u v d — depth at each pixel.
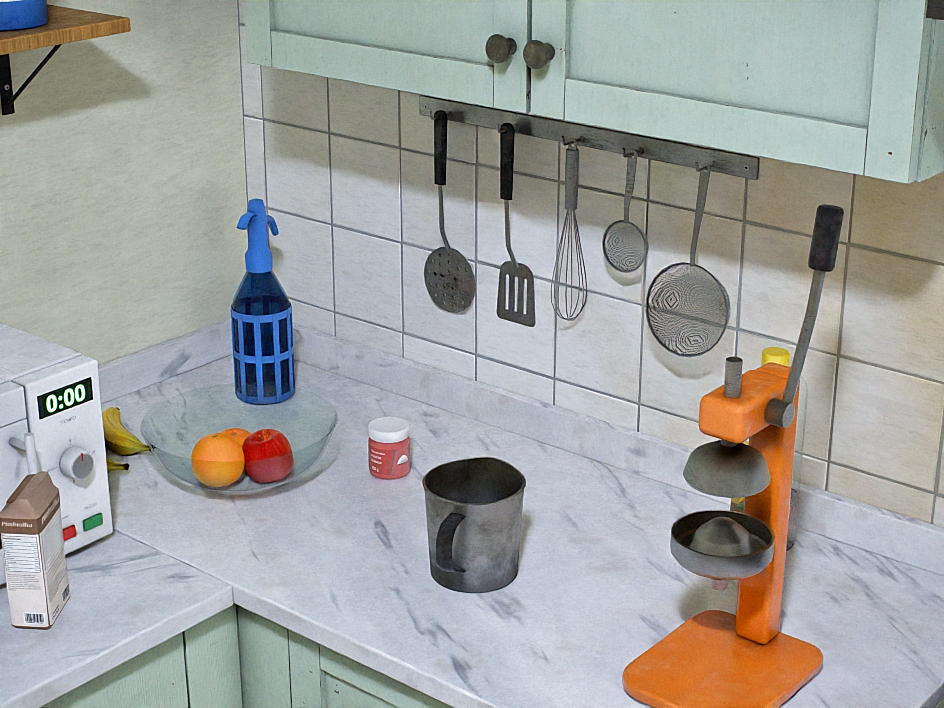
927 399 2.017
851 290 2.043
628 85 1.819
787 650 1.847
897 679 1.829
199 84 2.596
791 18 1.665
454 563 1.999
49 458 2.014
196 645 2.051
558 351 2.386
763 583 1.825
